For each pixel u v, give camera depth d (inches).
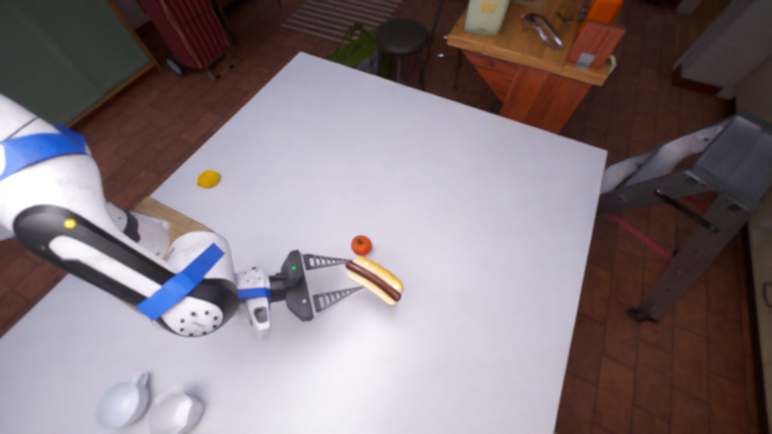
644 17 108.76
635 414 50.81
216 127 84.07
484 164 39.97
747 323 57.69
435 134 42.65
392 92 47.01
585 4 42.32
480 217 36.08
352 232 35.27
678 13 109.82
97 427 24.18
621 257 64.41
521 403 26.87
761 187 37.42
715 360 54.65
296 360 28.72
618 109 86.10
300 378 27.98
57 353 29.21
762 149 40.38
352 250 32.66
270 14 111.95
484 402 26.93
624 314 58.70
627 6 112.40
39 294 61.64
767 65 76.08
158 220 35.08
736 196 36.01
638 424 50.13
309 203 37.26
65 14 72.71
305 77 48.95
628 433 49.55
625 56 97.88
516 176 38.97
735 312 58.70
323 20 109.27
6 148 11.65
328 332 29.92
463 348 29.10
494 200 37.23
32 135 12.37
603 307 59.37
